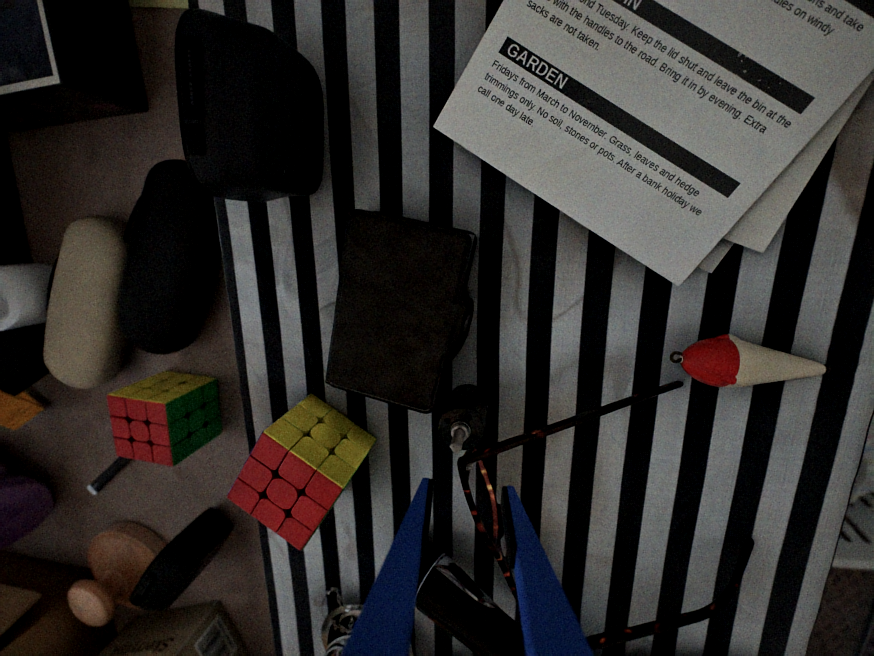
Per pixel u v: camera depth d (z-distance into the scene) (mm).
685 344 218
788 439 219
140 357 375
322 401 273
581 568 265
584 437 243
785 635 246
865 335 200
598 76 188
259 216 253
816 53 169
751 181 186
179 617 430
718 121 183
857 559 749
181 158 318
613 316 223
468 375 250
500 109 199
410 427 268
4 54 257
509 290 232
